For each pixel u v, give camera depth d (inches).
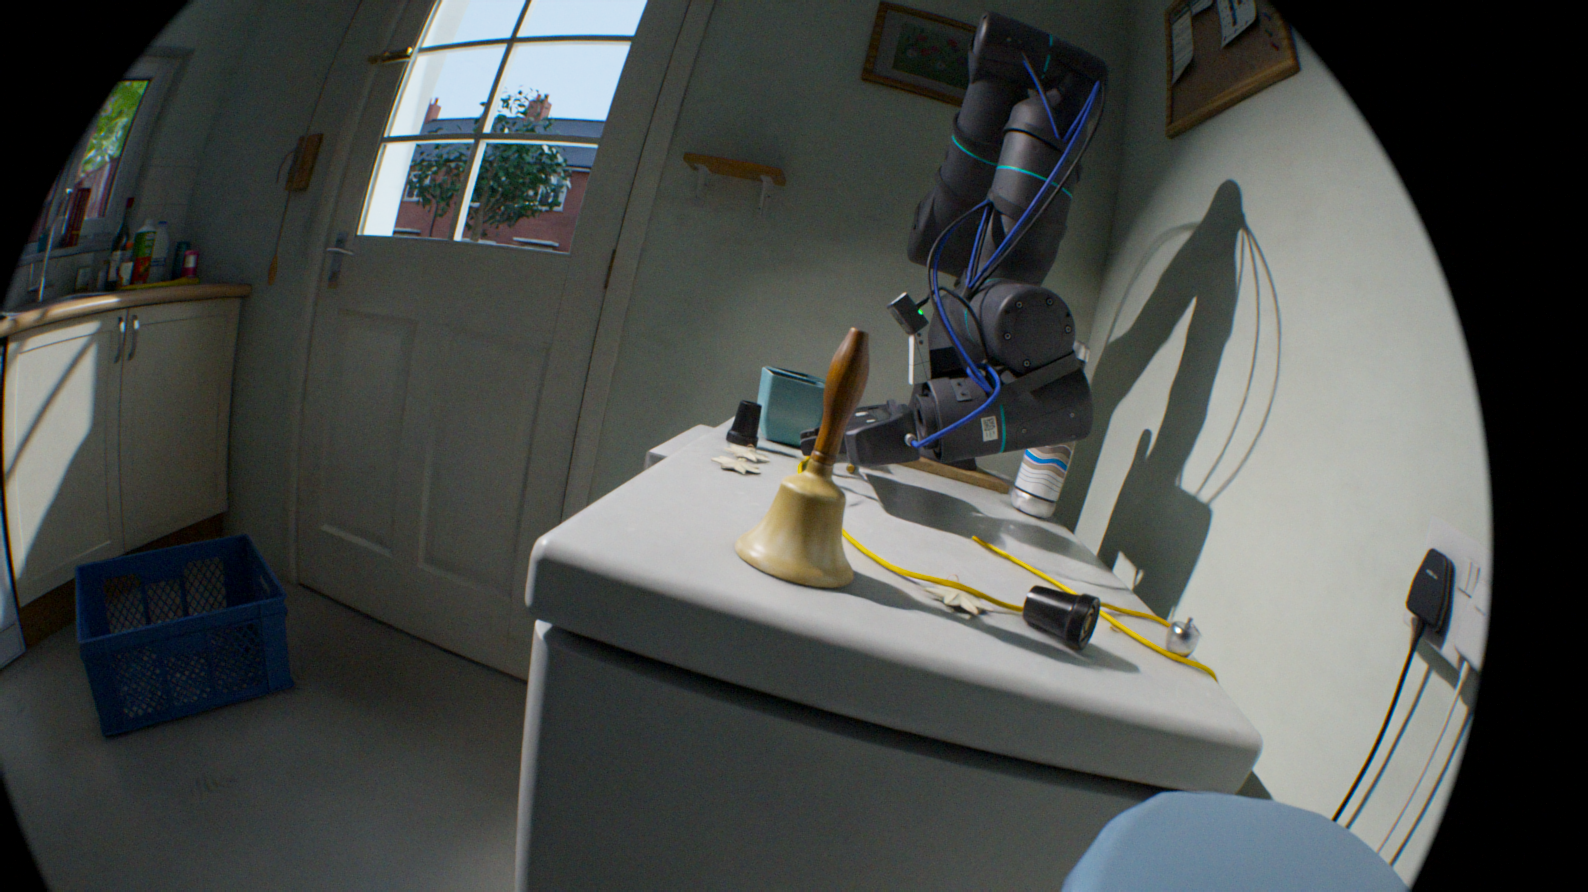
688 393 54.62
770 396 33.40
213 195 56.76
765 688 15.17
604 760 16.54
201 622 41.97
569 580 15.20
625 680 15.69
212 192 56.66
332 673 56.78
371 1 46.34
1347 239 13.53
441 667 64.16
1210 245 26.86
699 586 15.00
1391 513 11.95
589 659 15.72
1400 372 11.23
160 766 35.24
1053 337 24.48
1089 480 42.40
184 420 56.23
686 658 15.24
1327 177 13.87
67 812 23.68
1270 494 20.34
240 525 69.07
